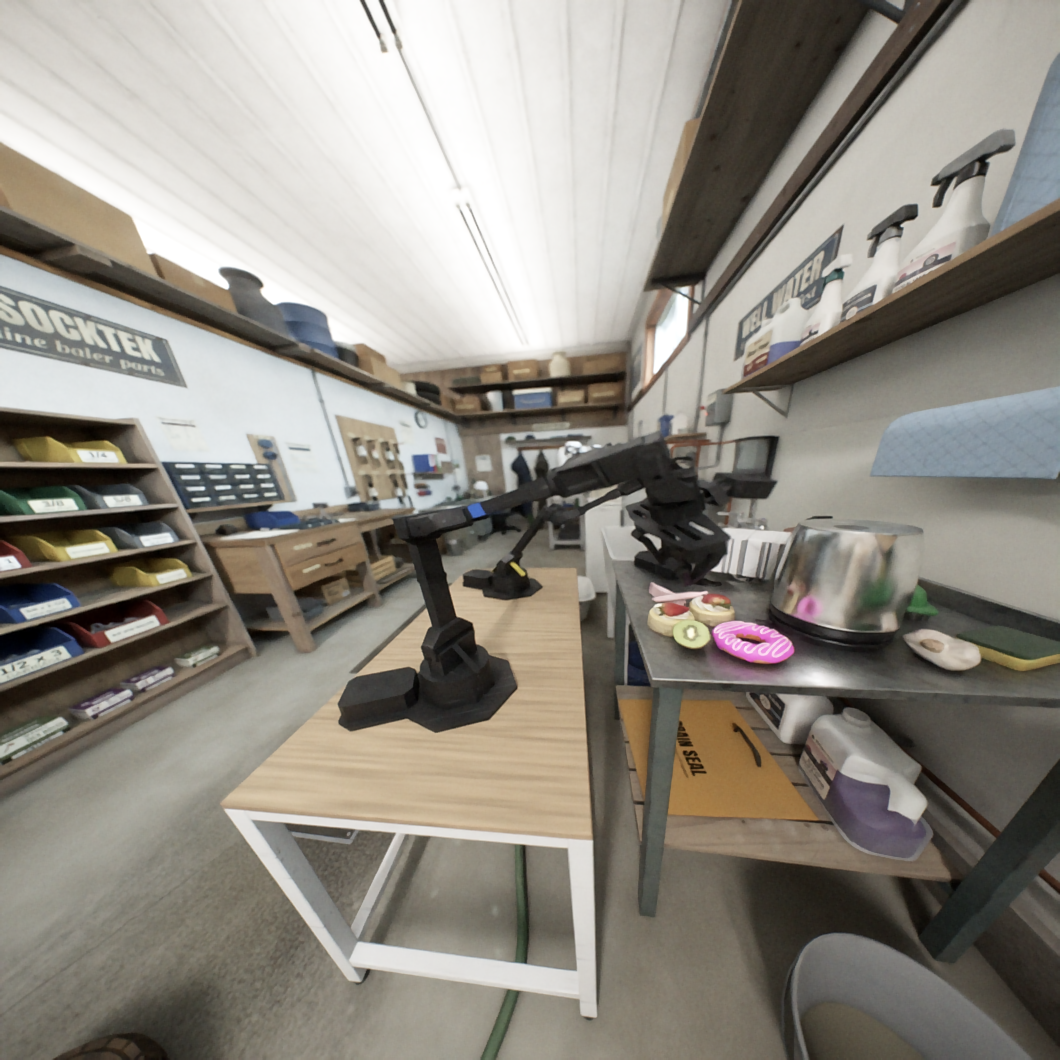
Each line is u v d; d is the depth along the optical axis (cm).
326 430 258.1
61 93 144.1
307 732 49.4
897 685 38.8
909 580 41.0
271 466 209.6
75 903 72.6
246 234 229.6
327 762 44.0
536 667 63.3
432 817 36.2
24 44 128.0
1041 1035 50.7
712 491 31.0
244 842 83.4
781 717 84.0
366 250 251.0
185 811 92.2
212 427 178.3
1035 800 44.8
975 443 48.6
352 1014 55.7
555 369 449.8
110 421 122.0
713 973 58.4
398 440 359.4
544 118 163.3
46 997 59.2
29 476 118.4
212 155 174.0
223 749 113.4
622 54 139.5
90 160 173.7
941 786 63.2
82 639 118.3
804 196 101.5
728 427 160.1
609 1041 51.9
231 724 125.1
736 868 73.4
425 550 48.0
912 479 71.2
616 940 63.0
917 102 68.5
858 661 43.7
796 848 61.4
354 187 195.4
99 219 130.8
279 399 218.4
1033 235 40.1
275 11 121.6
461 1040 52.7
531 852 78.3
